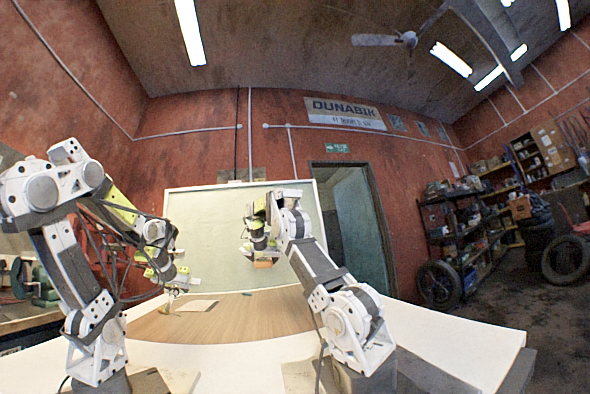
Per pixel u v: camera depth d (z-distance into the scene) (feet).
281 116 6.345
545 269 1.827
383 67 5.918
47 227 0.258
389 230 5.608
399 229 5.709
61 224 0.323
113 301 0.497
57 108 1.566
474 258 4.284
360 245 6.928
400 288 4.958
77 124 2.271
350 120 7.046
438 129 9.240
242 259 3.288
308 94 7.136
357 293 0.661
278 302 2.215
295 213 1.180
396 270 5.115
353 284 0.778
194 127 5.498
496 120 6.219
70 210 0.366
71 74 1.637
